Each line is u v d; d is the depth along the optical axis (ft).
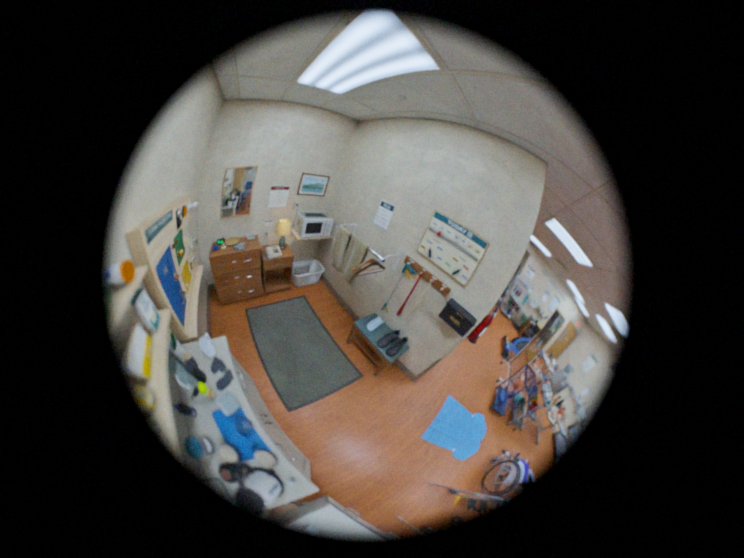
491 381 5.720
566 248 2.608
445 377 5.952
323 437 2.667
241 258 4.827
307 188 6.428
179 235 1.366
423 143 3.656
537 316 10.033
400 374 5.773
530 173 1.488
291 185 5.822
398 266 5.444
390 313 6.024
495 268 3.142
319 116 3.942
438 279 4.413
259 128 2.729
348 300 7.815
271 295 6.973
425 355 5.085
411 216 4.741
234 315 5.040
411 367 5.609
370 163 5.414
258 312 5.847
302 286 8.340
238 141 2.497
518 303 11.758
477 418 3.524
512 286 13.609
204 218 3.385
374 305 6.577
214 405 0.714
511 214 2.474
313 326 6.538
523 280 11.939
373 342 5.195
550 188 1.422
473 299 3.720
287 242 7.554
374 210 5.760
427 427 3.544
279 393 3.515
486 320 3.491
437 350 4.713
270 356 4.548
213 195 3.218
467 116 1.748
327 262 8.665
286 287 7.445
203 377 0.918
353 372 5.338
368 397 4.566
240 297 5.595
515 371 4.880
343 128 5.115
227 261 4.361
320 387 4.375
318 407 3.674
